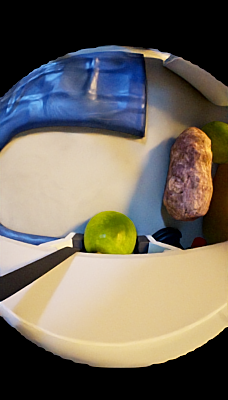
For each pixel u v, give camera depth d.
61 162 0.075
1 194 0.070
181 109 0.067
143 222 0.114
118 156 0.081
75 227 0.102
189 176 0.063
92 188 0.089
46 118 0.051
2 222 0.082
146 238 0.087
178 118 0.072
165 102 0.064
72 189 0.086
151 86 0.055
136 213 0.107
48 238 0.098
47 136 0.063
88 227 0.074
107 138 0.074
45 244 0.058
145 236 0.091
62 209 0.091
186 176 0.064
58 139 0.066
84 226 0.103
